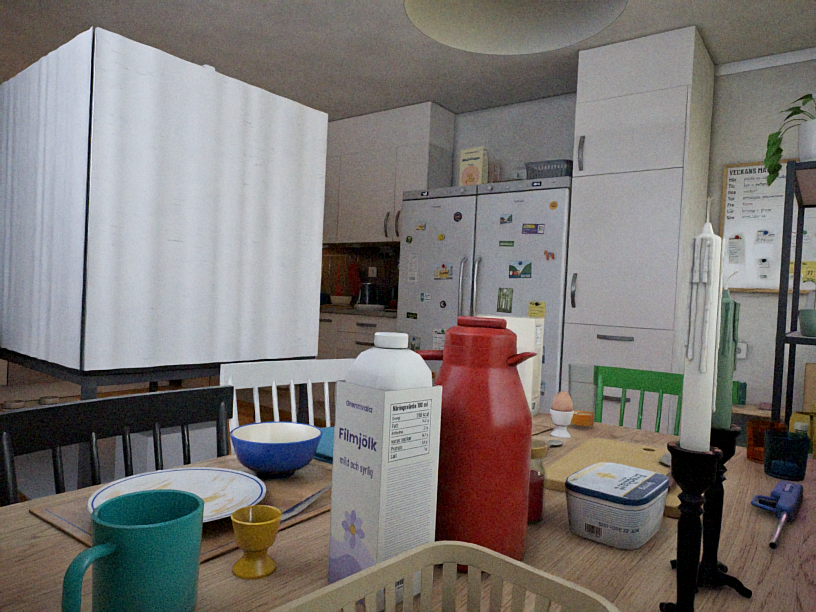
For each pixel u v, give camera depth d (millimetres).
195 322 1894
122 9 3000
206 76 1882
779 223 3142
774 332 3161
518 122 4115
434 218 3756
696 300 462
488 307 3505
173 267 1834
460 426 563
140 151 1729
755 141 3225
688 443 464
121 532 413
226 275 1979
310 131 2240
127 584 415
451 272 3670
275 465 783
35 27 3264
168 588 428
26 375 4605
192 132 1857
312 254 2280
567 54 3281
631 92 3055
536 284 3316
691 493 464
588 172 3187
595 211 3161
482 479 560
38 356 1833
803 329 1514
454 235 3660
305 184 2236
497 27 1033
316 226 2286
